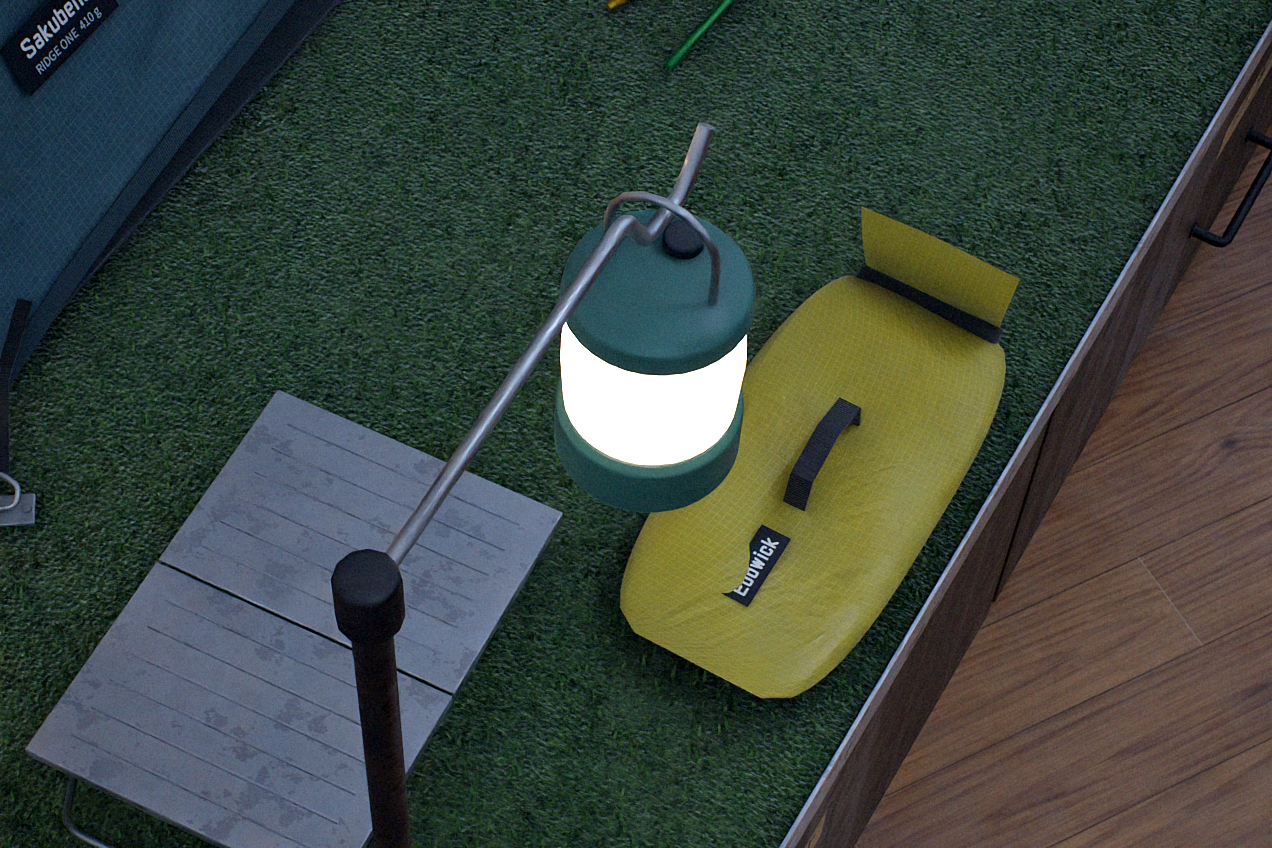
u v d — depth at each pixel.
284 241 1.815
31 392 1.732
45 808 1.558
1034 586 2.195
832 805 1.711
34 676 1.609
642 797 1.579
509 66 1.921
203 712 1.499
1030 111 1.914
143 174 1.778
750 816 1.573
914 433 1.682
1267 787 2.094
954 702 2.127
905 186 1.867
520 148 1.875
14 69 1.677
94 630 1.629
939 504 1.657
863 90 1.919
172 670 1.513
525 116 1.893
